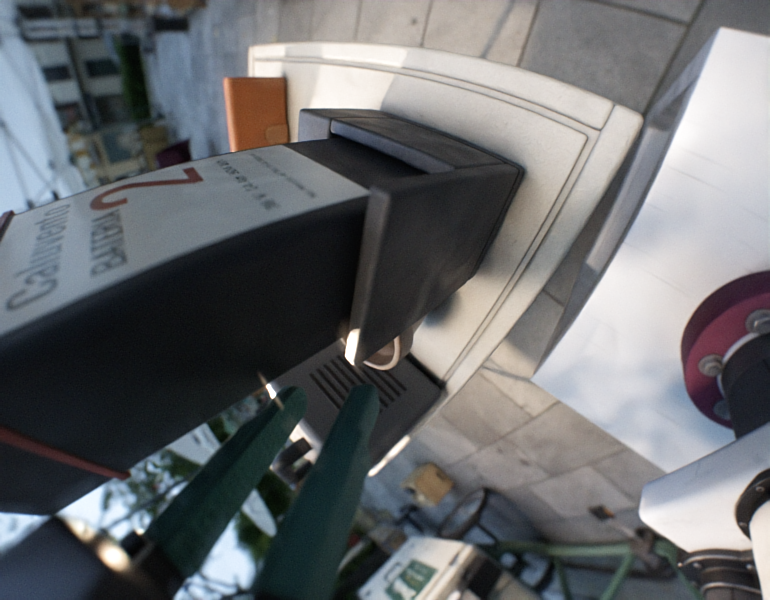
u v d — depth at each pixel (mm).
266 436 102
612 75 478
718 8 251
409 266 132
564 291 854
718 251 158
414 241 120
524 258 224
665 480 135
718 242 156
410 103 228
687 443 222
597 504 1034
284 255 88
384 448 293
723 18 254
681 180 163
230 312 84
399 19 786
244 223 85
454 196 122
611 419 300
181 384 83
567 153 159
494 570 866
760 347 116
